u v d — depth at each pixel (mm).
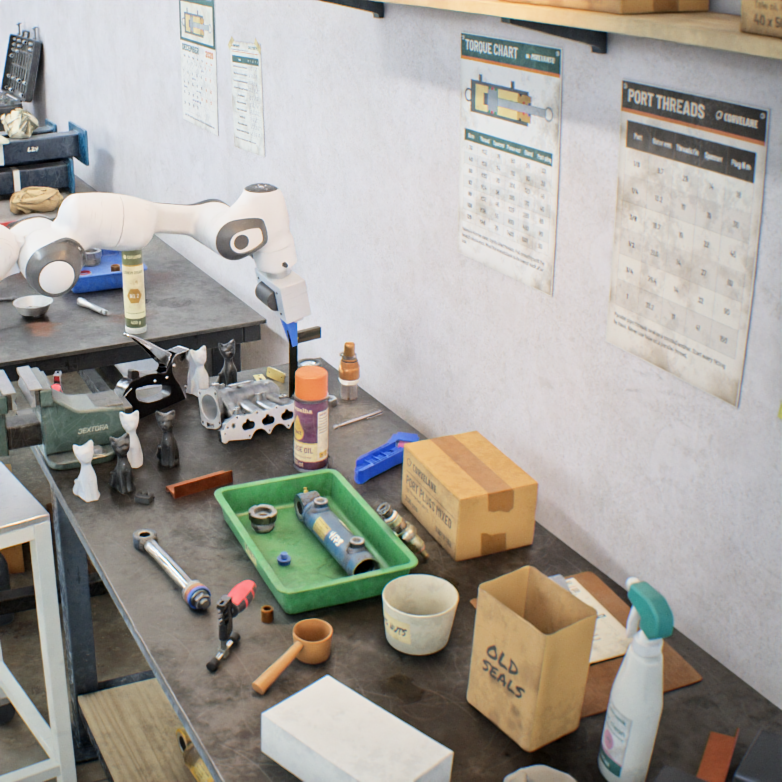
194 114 3442
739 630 1478
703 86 1441
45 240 2124
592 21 1343
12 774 2304
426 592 1629
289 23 2708
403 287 2359
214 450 2248
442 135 2126
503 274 1993
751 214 1385
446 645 1578
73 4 4667
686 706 1377
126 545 1916
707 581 1542
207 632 1658
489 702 1403
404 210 2310
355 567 1729
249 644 1622
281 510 1993
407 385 2397
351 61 2436
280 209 2282
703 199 1472
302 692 1407
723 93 1406
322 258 2725
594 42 1615
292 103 2762
